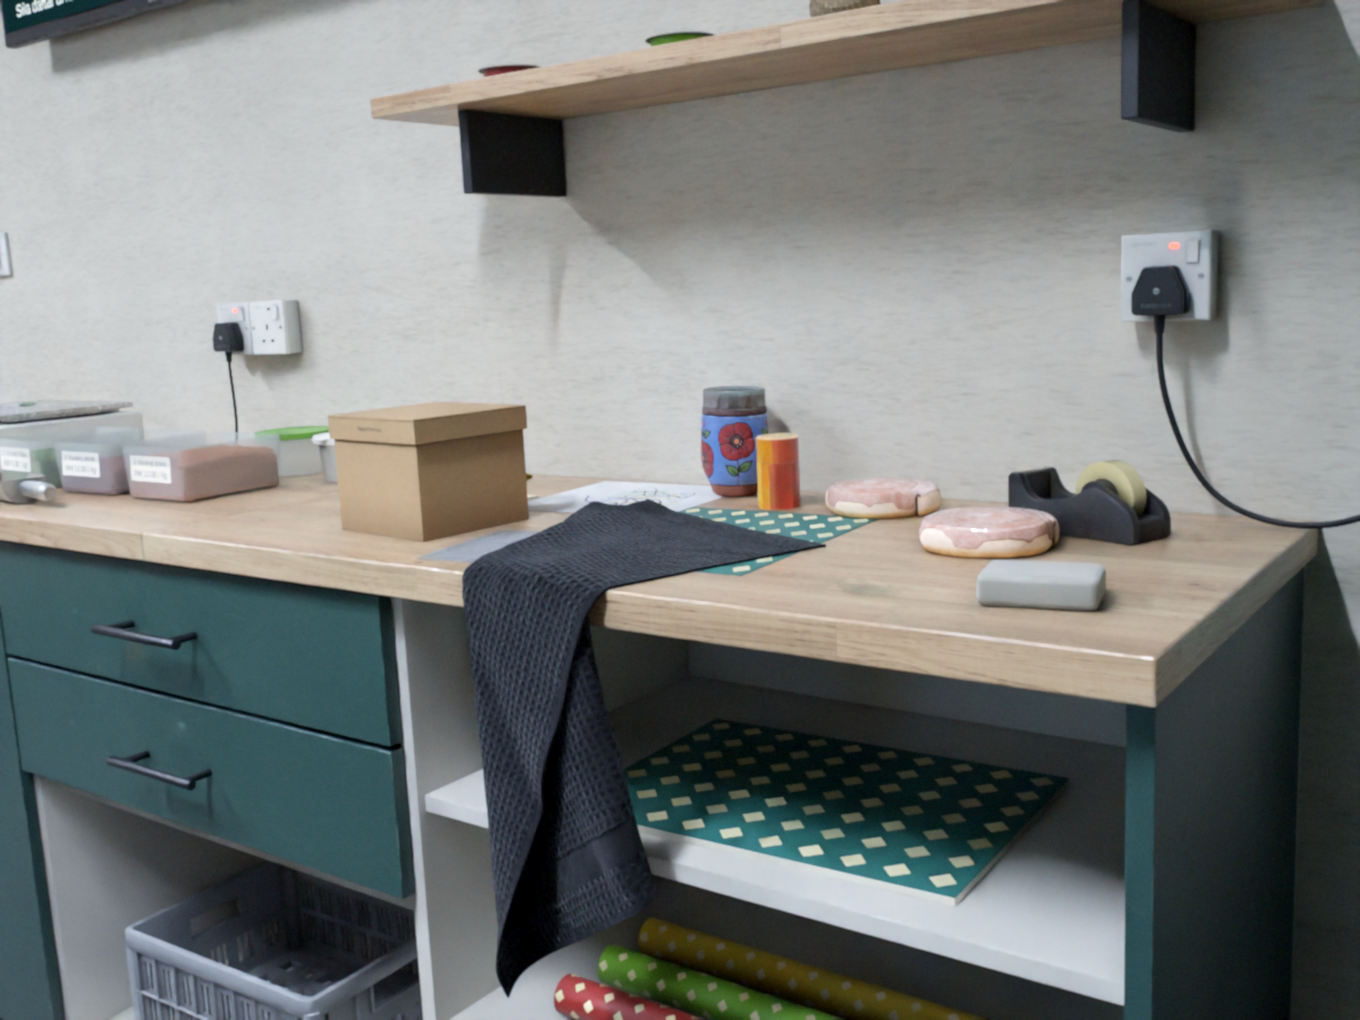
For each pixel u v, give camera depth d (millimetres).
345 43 1977
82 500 1831
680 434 1724
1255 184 1271
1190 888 1003
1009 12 1172
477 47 1825
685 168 1654
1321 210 1241
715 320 1664
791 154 1563
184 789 1600
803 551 1250
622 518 1390
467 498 1432
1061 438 1424
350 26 1965
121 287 2423
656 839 1243
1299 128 1241
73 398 2579
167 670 1580
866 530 1340
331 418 1467
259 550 1410
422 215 1939
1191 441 1344
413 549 1354
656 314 1716
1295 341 1272
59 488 1972
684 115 1643
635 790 1346
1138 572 1099
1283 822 1277
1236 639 1078
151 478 1777
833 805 1283
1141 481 1226
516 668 1174
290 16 2039
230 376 2186
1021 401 1444
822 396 1590
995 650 924
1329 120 1226
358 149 1997
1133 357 1365
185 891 2055
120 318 2441
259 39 2090
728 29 1587
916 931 1052
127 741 1660
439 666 1390
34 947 1901
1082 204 1371
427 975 1411
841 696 1628
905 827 1224
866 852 1174
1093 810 1262
